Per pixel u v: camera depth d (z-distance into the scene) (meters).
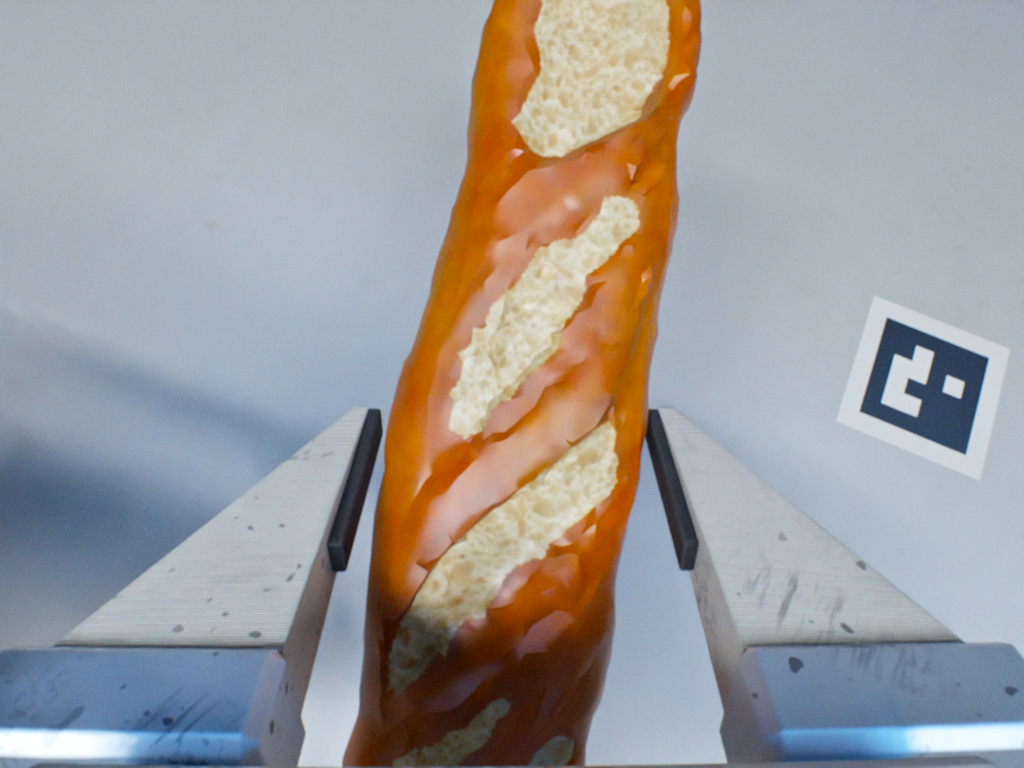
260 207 0.283
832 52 0.310
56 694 0.067
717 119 0.298
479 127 0.111
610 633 0.106
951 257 0.279
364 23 0.312
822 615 0.079
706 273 0.276
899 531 0.246
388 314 0.269
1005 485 0.251
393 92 0.300
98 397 0.258
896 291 0.274
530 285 0.105
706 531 0.092
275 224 0.280
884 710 0.067
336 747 0.223
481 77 0.112
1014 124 0.299
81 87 0.300
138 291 0.271
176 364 0.262
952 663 0.071
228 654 0.071
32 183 0.285
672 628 0.236
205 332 0.266
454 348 0.103
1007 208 0.287
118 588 0.237
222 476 0.250
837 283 0.275
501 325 0.104
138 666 0.070
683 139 0.295
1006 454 0.255
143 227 0.280
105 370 0.261
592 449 0.105
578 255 0.106
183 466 0.250
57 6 0.314
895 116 0.300
